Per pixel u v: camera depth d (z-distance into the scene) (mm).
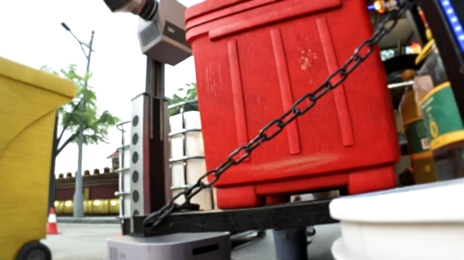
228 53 643
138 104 1243
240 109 605
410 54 1413
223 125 617
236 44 641
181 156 2041
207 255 943
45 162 1523
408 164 1111
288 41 595
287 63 587
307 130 546
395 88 1456
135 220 531
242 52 633
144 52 1250
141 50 1256
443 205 83
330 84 427
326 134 530
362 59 425
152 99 1269
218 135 617
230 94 624
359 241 140
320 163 525
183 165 1986
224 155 603
